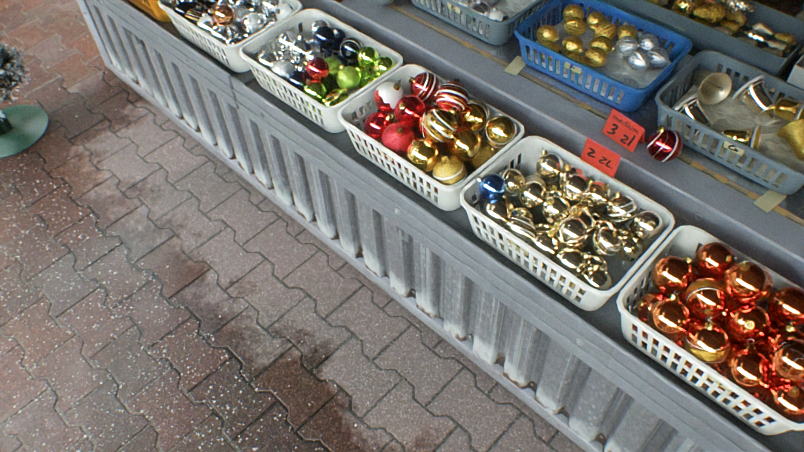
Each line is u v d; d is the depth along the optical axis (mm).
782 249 880
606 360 840
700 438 792
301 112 1141
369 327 1923
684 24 1145
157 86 2418
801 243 882
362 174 1020
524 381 1696
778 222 907
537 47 1079
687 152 996
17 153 2436
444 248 973
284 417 1757
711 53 1054
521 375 1680
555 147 973
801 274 879
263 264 2079
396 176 1034
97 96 2635
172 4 1291
